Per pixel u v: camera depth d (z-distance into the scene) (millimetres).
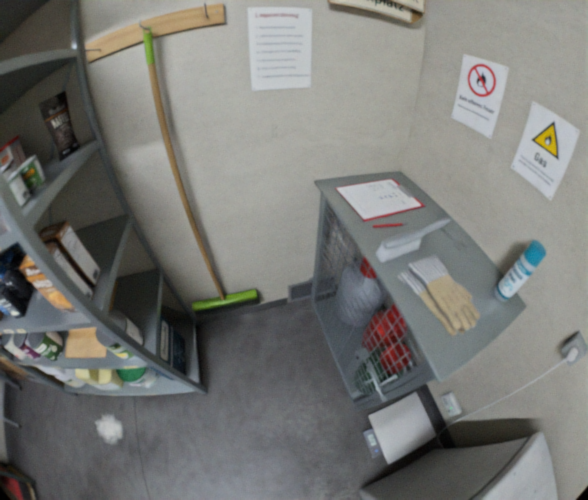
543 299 420
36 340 511
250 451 911
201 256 1094
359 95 763
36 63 167
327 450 917
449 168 769
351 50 628
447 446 806
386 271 621
